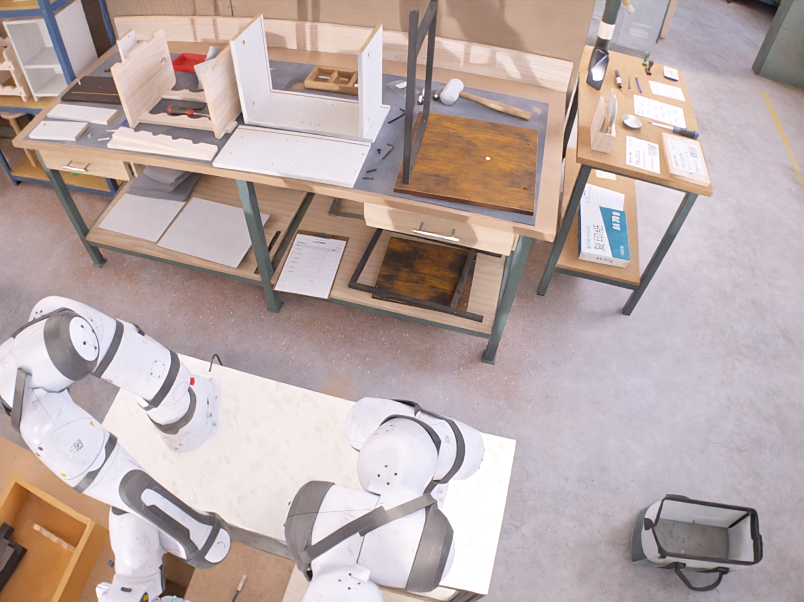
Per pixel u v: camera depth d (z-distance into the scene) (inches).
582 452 75.77
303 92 73.24
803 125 133.62
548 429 77.98
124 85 63.84
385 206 61.46
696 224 104.63
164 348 40.59
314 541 24.30
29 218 102.98
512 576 65.39
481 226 61.52
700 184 65.39
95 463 28.41
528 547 67.69
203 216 90.27
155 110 71.31
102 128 69.19
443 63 77.37
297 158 63.49
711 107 133.56
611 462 74.75
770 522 67.73
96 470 28.45
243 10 78.79
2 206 105.55
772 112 135.95
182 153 64.34
